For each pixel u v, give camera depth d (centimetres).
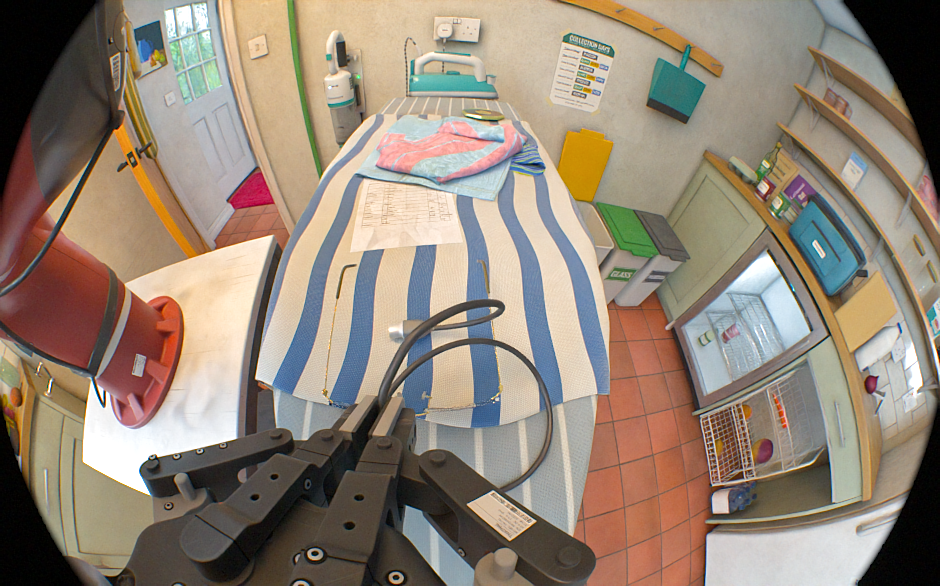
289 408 18.0
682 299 118.4
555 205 35.9
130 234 65.9
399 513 6.8
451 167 35.0
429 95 66.5
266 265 30.5
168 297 23.8
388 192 34.3
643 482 86.2
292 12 40.8
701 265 104.7
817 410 49.9
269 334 20.9
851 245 23.8
